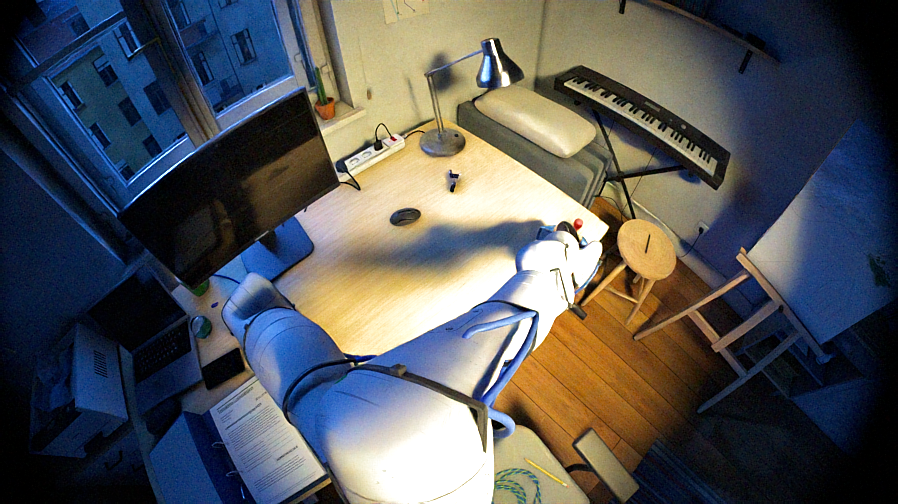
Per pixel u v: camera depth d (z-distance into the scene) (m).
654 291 1.501
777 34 0.523
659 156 1.403
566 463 1.053
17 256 0.357
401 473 0.098
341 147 1.195
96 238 0.592
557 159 1.183
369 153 1.060
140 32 0.438
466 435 0.114
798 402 0.866
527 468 0.694
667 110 1.155
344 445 0.104
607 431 1.111
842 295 0.400
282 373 0.228
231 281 0.810
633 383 1.226
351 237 0.884
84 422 0.423
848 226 0.362
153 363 0.623
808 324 0.517
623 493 0.481
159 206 0.489
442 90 1.358
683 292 1.476
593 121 1.646
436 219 0.908
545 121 1.160
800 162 0.693
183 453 0.457
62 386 0.417
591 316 1.457
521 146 1.277
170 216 0.523
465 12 1.107
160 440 0.481
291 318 0.282
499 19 1.249
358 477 0.101
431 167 1.041
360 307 0.757
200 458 0.447
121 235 0.717
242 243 0.718
